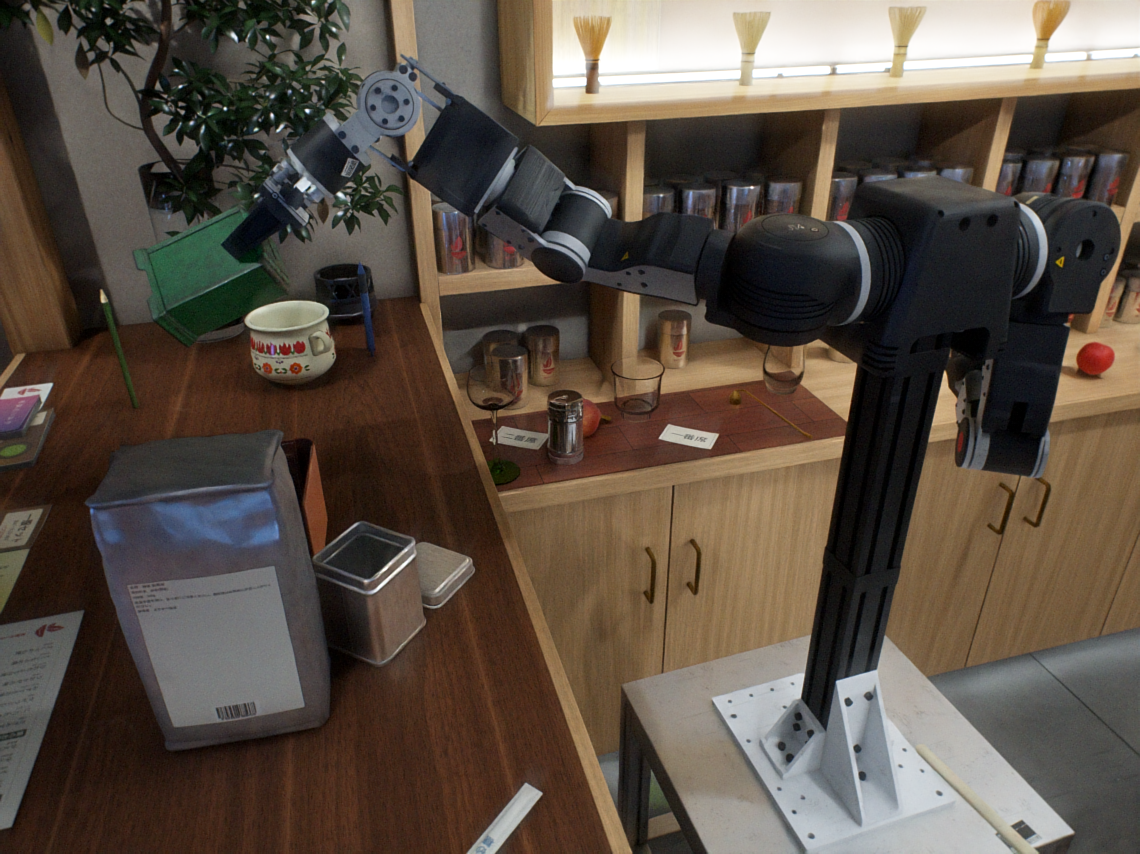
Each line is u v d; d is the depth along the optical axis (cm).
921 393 86.1
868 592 98.1
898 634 172.7
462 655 66.2
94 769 57.4
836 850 102.4
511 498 128.7
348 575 62.0
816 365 168.3
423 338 123.4
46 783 56.5
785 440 141.1
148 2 111.6
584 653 150.6
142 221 123.4
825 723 108.0
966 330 87.4
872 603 99.2
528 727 59.9
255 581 52.8
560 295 165.1
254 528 51.5
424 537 80.0
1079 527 172.6
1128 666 192.4
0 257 113.6
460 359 165.5
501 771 56.7
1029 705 182.4
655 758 115.6
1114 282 178.8
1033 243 79.9
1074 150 170.0
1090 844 154.1
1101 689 186.4
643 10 139.1
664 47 143.5
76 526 82.4
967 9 155.5
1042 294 83.1
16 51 110.3
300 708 58.4
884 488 91.8
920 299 76.5
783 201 147.3
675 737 117.3
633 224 83.6
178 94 101.3
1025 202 84.9
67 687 63.9
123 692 63.4
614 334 154.5
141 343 122.7
